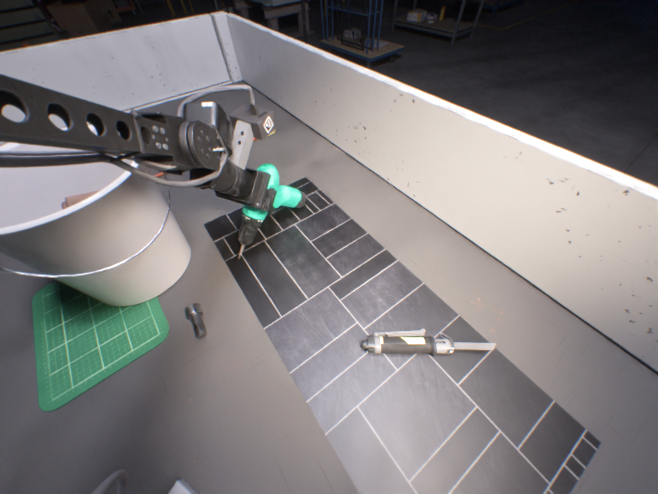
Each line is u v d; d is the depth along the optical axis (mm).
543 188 426
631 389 413
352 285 546
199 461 378
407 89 550
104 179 540
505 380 427
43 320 522
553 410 399
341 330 488
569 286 469
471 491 347
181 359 468
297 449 382
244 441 391
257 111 434
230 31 1108
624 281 398
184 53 1098
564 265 459
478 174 507
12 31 2863
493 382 426
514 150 434
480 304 511
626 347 441
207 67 1176
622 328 432
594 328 474
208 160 338
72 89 975
